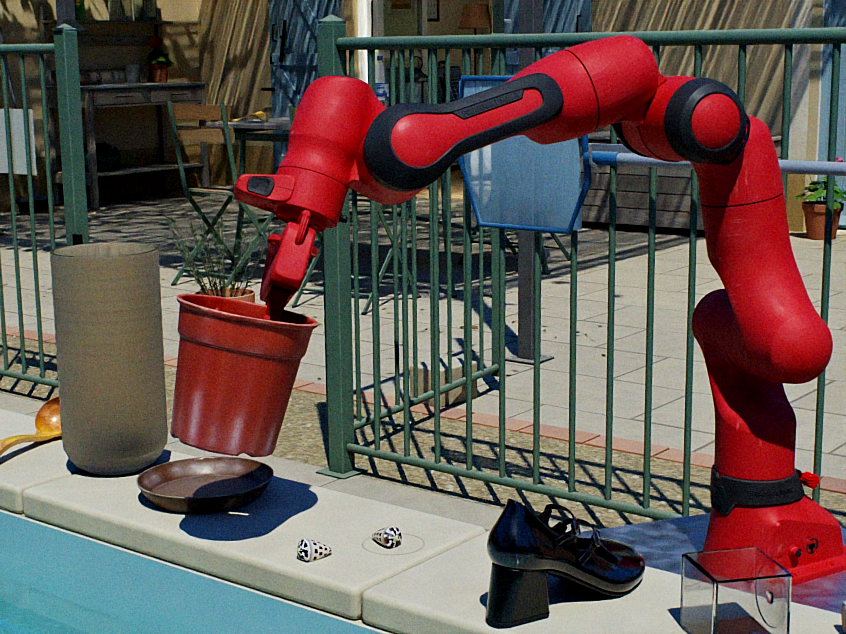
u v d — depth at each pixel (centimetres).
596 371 473.8
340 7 1010.0
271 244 167.5
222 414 152.8
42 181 1003.4
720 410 192.2
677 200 804.1
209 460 187.8
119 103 987.3
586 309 585.7
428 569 153.7
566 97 168.8
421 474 361.9
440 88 1355.7
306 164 163.8
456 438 394.5
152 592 170.1
